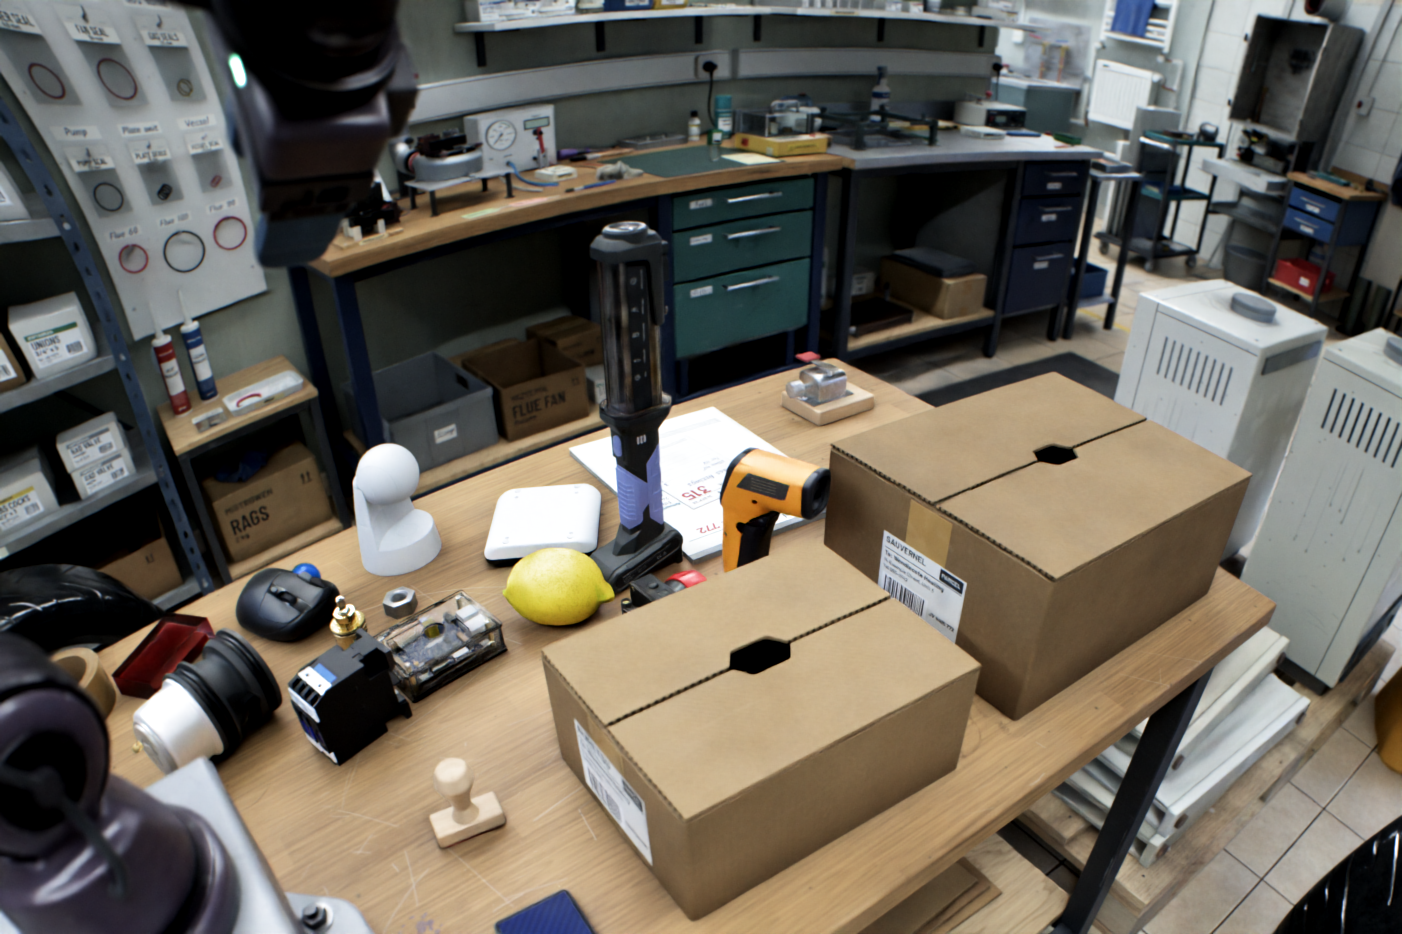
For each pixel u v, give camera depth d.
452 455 2.268
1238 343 1.604
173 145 1.601
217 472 2.048
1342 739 2.019
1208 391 1.717
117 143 1.537
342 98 0.278
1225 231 4.597
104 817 0.348
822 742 0.614
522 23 1.739
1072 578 0.703
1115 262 4.516
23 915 0.326
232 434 1.880
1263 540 1.802
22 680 0.289
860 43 2.596
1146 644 0.885
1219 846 1.758
